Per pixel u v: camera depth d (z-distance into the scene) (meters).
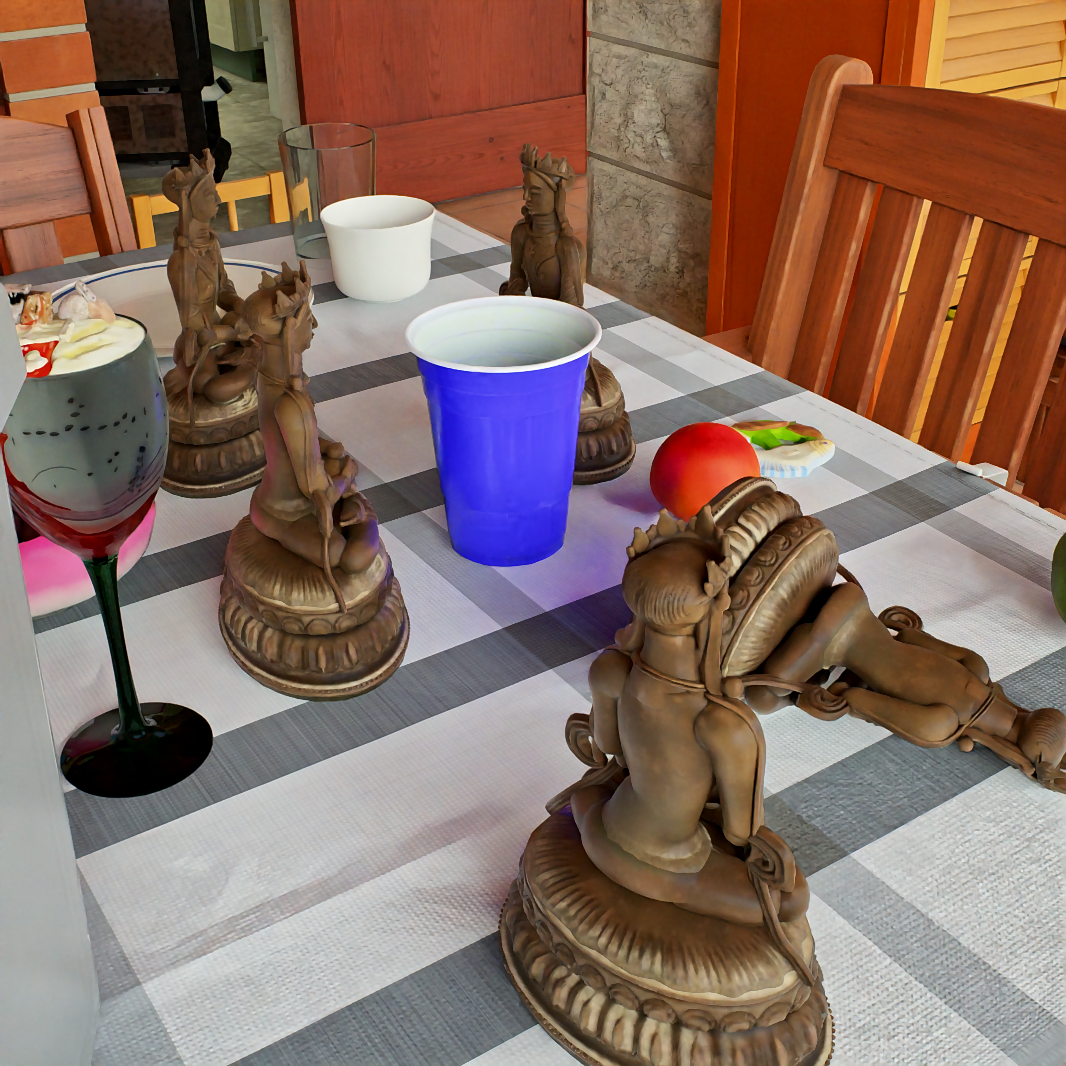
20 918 0.354
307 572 0.595
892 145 1.157
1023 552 0.699
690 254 2.465
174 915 0.491
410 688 0.607
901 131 1.147
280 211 2.040
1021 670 0.612
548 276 0.754
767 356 1.293
